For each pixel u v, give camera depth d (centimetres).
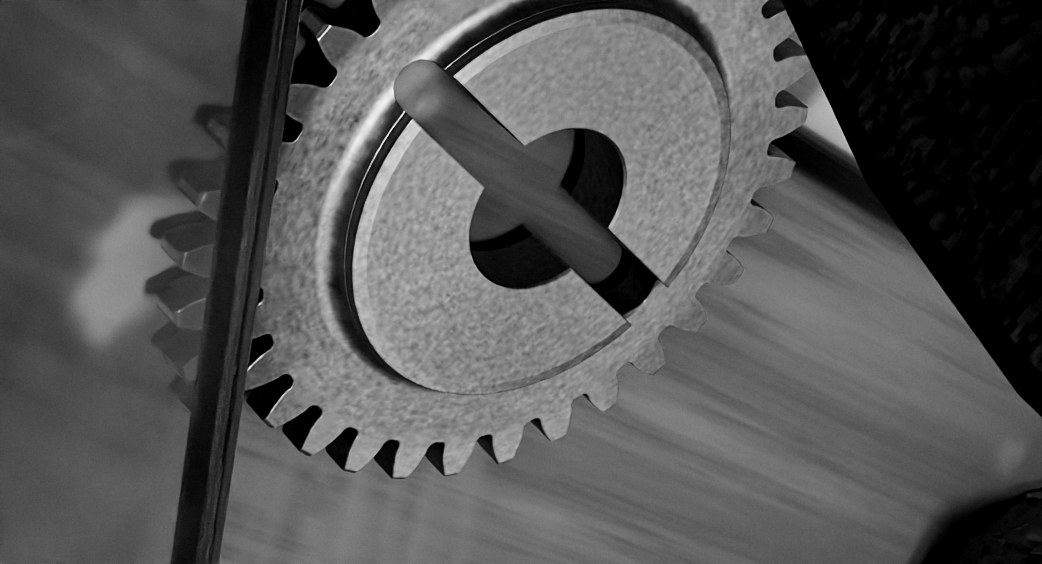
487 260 26.9
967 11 15.4
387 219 25.2
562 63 25.3
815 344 31.2
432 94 25.9
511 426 28.2
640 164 26.6
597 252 28.3
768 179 28.3
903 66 15.5
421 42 24.7
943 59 15.4
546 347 27.3
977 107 15.1
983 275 14.8
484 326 26.7
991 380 33.5
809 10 16.1
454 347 26.6
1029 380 14.5
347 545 28.6
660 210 27.2
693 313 28.8
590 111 25.9
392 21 24.3
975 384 33.3
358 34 24.2
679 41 26.0
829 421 32.1
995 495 34.9
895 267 31.2
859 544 33.8
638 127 26.3
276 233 25.0
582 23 25.2
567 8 25.1
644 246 27.3
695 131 26.8
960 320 32.4
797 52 27.6
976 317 14.9
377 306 25.7
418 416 27.3
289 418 26.3
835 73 15.9
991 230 14.8
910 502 33.9
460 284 26.2
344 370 26.4
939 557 34.9
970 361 33.0
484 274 26.3
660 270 27.6
